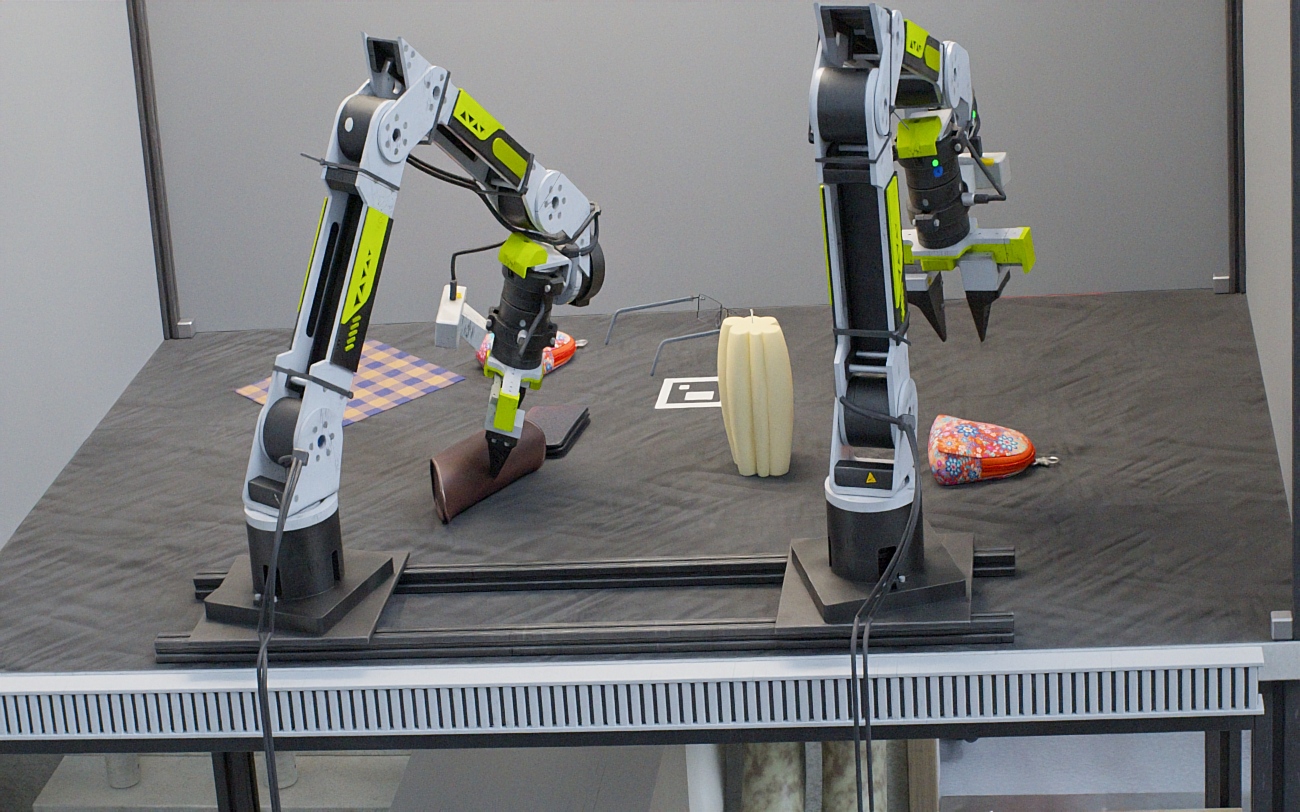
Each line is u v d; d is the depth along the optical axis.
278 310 3.546
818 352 3.301
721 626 2.608
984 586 2.686
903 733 2.608
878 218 2.572
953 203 2.768
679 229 3.445
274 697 2.642
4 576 2.921
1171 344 3.219
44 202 3.143
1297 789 2.571
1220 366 3.143
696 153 3.415
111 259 3.366
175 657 2.692
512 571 2.769
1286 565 2.663
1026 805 4.073
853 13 2.512
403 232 3.494
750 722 2.582
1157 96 3.318
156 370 3.457
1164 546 2.728
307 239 3.514
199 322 3.566
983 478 2.910
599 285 2.986
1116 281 3.388
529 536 2.893
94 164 3.313
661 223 3.446
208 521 3.007
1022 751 4.229
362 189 2.696
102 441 3.252
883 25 2.501
